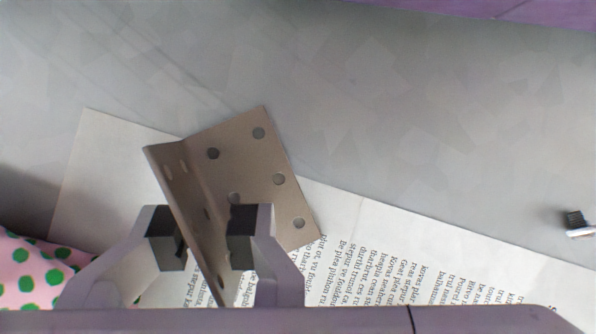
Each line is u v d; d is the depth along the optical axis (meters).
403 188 0.167
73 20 0.156
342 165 0.165
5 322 0.094
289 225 0.163
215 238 0.147
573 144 0.168
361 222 0.167
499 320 0.092
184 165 0.150
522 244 0.171
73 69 0.157
